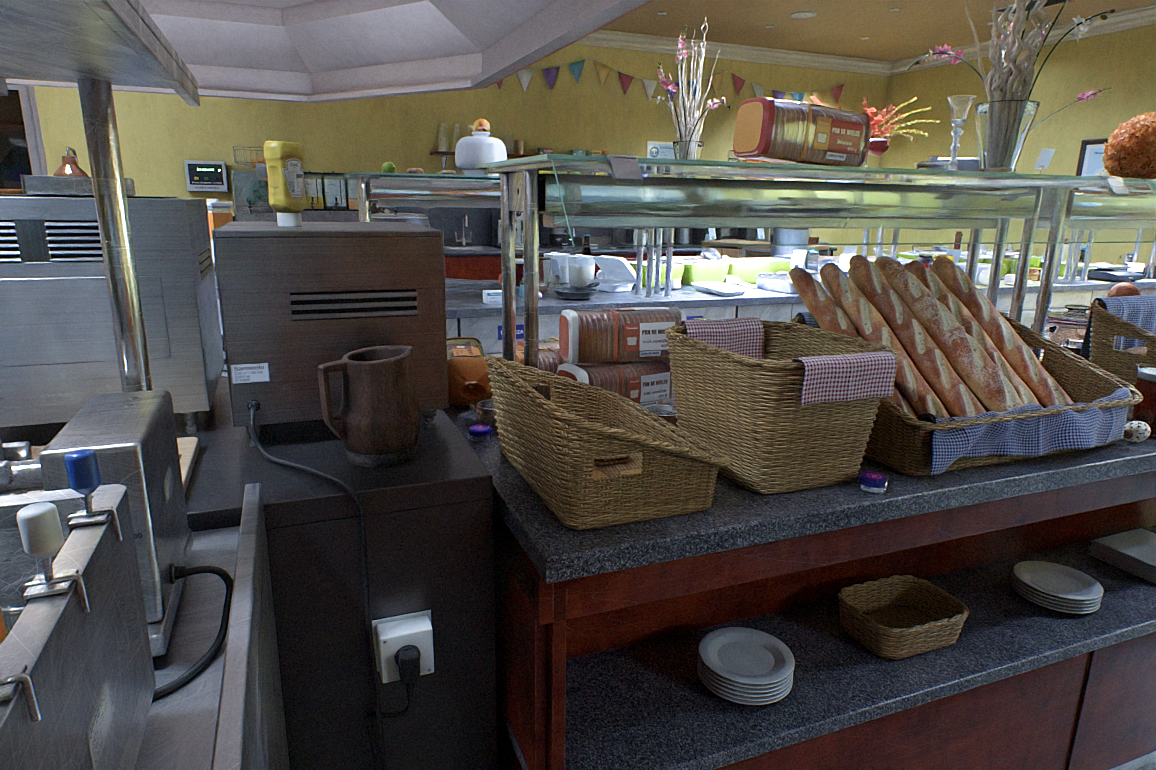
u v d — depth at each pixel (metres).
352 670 1.134
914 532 1.289
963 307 1.594
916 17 6.239
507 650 1.229
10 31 0.560
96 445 0.654
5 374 1.175
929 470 1.312
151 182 5.901
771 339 1.500
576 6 2.578
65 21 0.524
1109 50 6.117
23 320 1.166
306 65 4.433
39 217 1.143
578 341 1.578
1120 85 6.059
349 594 1.103
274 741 0.834
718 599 1.551
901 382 1.428
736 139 1.511
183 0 3.941
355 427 1.136
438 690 1.200
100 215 0.825
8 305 1.154
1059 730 1.627
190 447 1.185
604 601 1.074
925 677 1.405
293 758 1.132
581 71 6.958
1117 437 1.477
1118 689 1.679
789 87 7.866
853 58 7.971
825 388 1.125
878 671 1.421
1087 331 1.958
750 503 1.177
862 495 1.217
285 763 1.011
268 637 0.881
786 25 6.597
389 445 1.151
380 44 3.991
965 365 1.472
